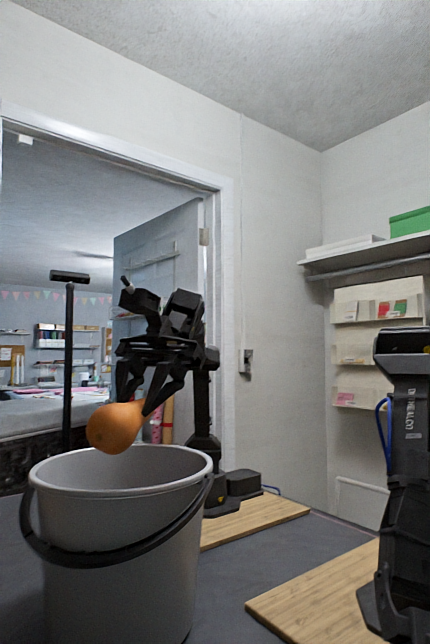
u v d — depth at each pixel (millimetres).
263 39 1538
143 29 1489
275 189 2141
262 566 797
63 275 1279
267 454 1992
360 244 1871
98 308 7747
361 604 640
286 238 2172
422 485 461
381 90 1837
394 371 551
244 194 1980
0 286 6720
